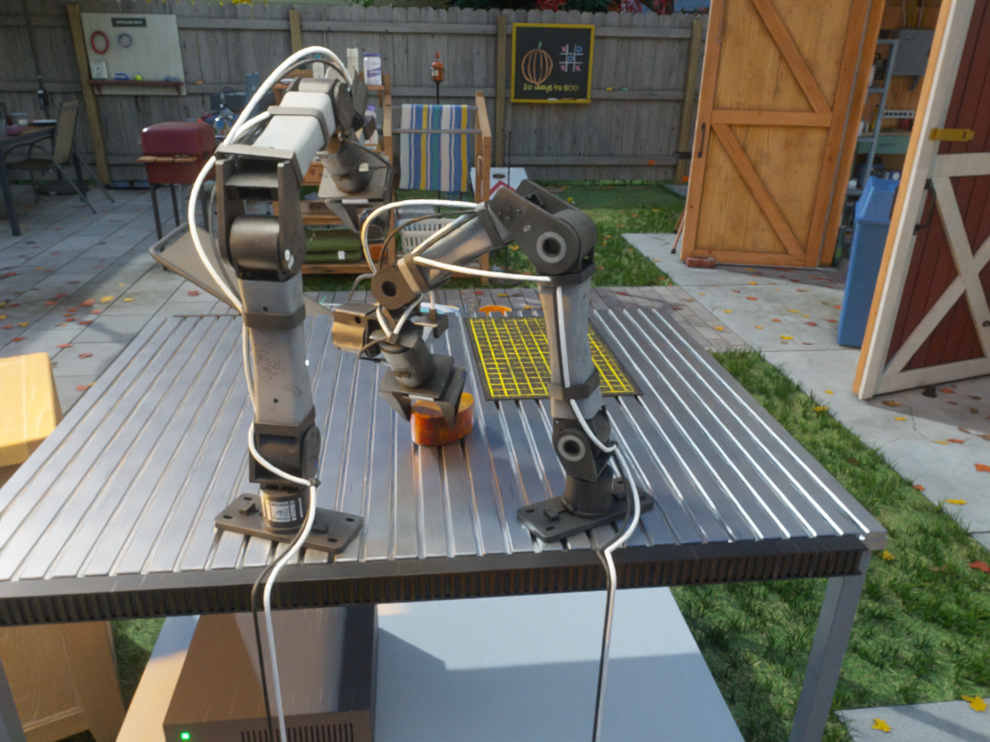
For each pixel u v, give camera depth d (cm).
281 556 90.4
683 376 148.5
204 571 91.8
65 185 768.8
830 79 502.5
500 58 812.5
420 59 812.1
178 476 111.0
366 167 109.2
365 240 100.3
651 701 155.2
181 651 165.5
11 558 92.9
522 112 846.0
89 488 107.6
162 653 164.9
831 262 556.2
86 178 822.1
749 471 115.4
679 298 483.2
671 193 832.7
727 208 545.1
